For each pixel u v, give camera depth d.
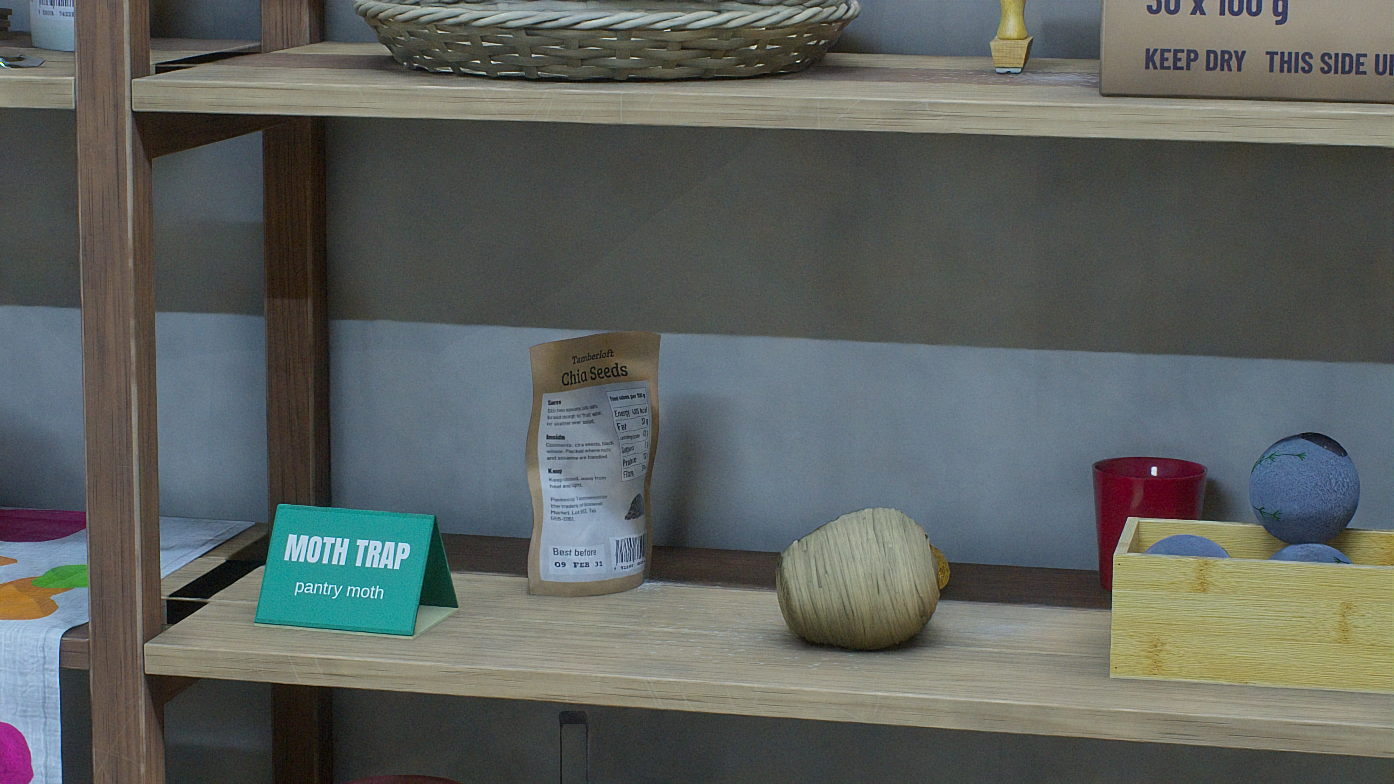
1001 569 2.506
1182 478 2.388
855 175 2.503
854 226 2.510
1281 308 2.448
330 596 2.304
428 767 2.664
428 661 2.220
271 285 2.577
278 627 2.308
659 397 2.567
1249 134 2.034
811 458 2.548
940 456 2.525
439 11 2.178
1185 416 2.478
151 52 2.439
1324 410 2.453
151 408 2.257
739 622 2.335
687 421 2.566
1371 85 2.069
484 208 2.573
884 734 2.573
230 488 2.661
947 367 2.512
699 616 2.351
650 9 2.517
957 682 2.176
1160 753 2.526
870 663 2.224
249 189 2.614
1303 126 2.026
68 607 2.358
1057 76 2.272
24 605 2.362
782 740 2.593
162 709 2.302
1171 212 2.454
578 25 2.142
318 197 2.576
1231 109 2.034
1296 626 2.157
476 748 2.652
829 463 2.546
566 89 2.129
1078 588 2.445
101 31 2.189
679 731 2.611
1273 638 2.162
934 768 2.569
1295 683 2.164
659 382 2.565
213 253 2.630
